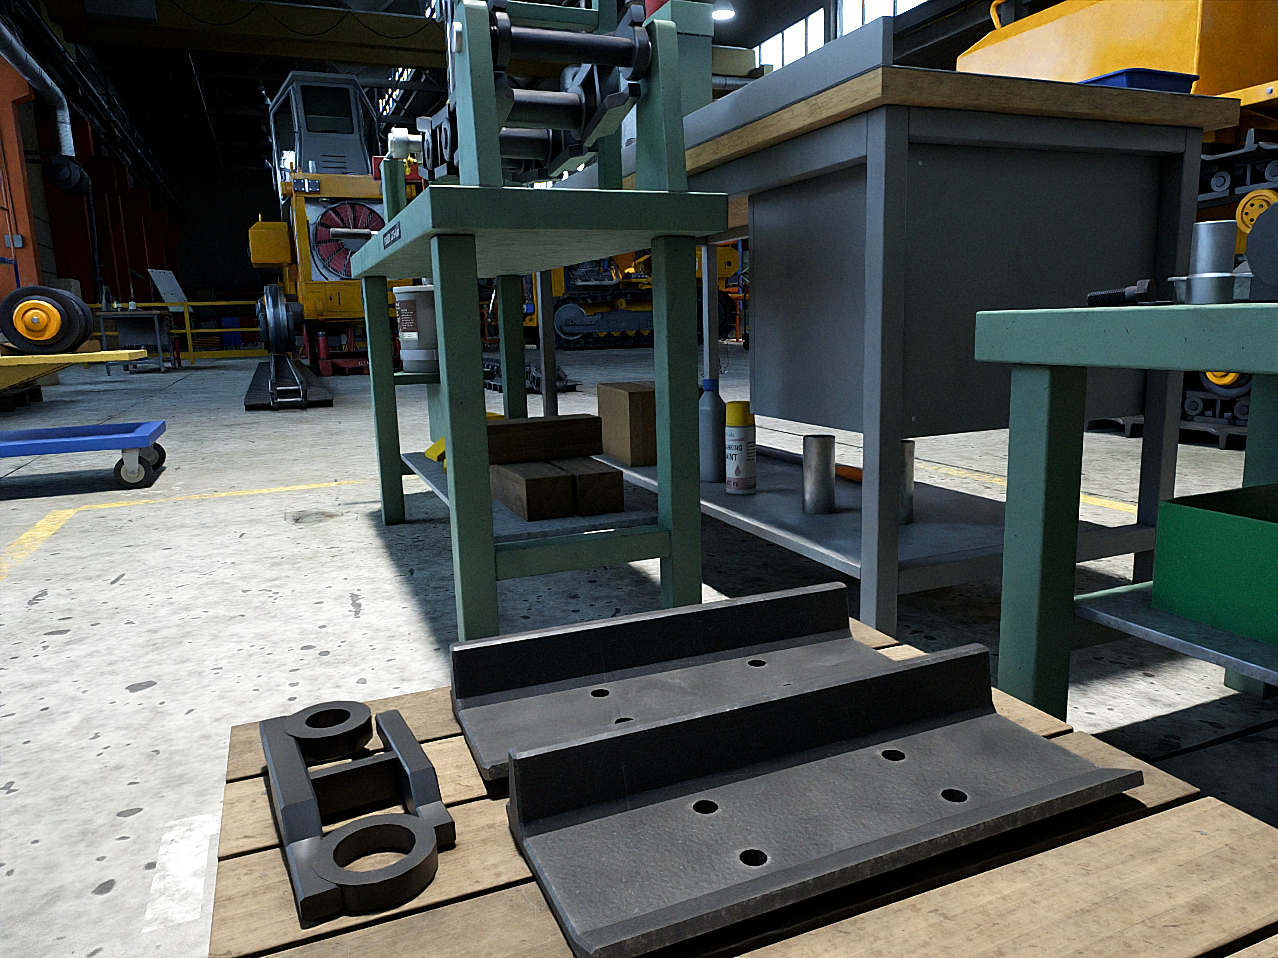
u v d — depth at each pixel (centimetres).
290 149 1351.8
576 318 1647.2
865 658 103.8
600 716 90.8
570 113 153.9
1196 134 141.2
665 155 137.6
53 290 312.6
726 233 282.5
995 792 74.3
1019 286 137.4
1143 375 150.9
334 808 76.0
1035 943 58.8
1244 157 326.0
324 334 1050.4
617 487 164.0
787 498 185.0
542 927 61.7
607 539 152.3
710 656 104.1
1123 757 82.3
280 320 1033.2
